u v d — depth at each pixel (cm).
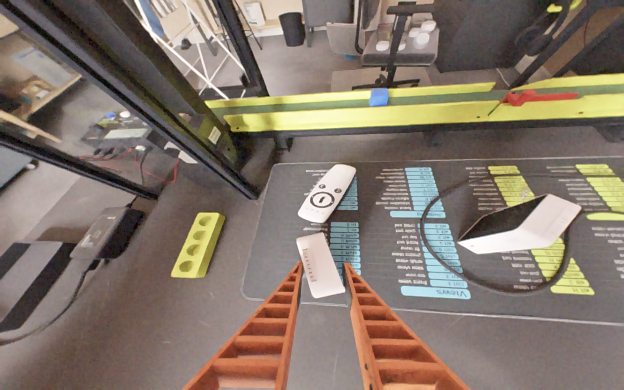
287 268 24.6
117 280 26.4
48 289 26.7
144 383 20.2
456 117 28.4
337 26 174.1
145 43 18.5
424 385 8.9
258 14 225.3
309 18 202.1
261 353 9.9
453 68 166.1
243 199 31.5
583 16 68.5
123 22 16.6
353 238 25.8
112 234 27.4
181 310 23.6
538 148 30.9
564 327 19.1
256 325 10.7
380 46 115.5
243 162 36.1
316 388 18.6
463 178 29.0
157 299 24.5
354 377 18.8
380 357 9.9
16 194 144.1
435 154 32.4
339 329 20.9
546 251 22.6
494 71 165.4
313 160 34.5
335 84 180.1
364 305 13.3
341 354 19.8
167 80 21.0
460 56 156.7
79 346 22.6
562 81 27.3
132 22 17.4
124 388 20.1
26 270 28.3
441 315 20.7
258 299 22.9
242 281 24.2
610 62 66.5
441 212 26.5
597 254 21.9
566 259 21.5
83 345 22.6
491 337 19.3
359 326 10.7
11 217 132.2
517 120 27.5
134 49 18.0
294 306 11.8
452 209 26.5
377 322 10.7
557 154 30.0
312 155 35.2
